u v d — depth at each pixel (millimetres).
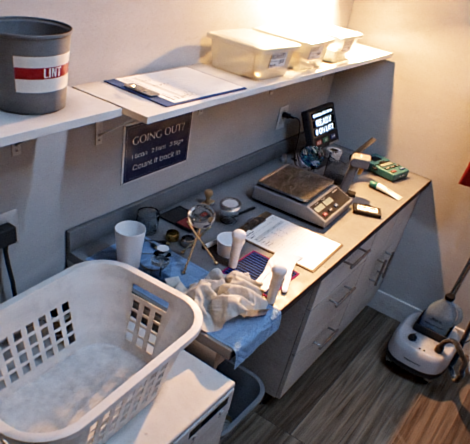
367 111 2524
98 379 1252
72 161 1442
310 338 2086
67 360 1288
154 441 1131
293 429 2169
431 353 2385
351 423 2236
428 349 2406
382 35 2337
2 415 1124
